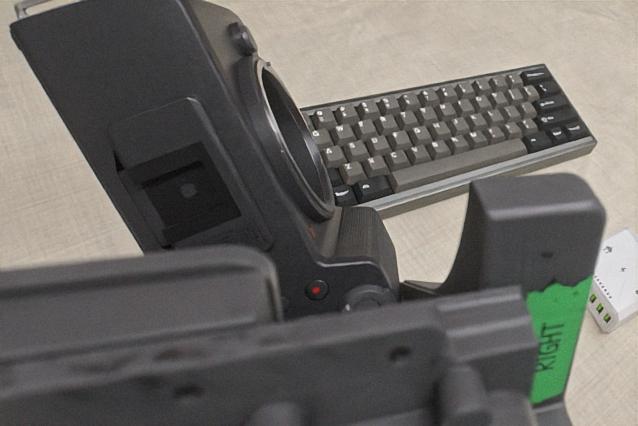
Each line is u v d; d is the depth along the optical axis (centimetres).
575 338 9.7
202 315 5.5
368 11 61.4
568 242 8.4
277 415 5.4
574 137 53.3
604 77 66.0
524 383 6.8
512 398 6.7
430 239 43.5
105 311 5.3
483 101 51.5
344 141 43.9
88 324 5.2
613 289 41.4
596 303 41.8
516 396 6.8
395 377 5.9
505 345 6.4
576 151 53.1
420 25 62.4
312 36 55.8
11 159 37.9
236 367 5.1
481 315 6.7
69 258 34.6
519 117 52.2
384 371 5.8
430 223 44.6
